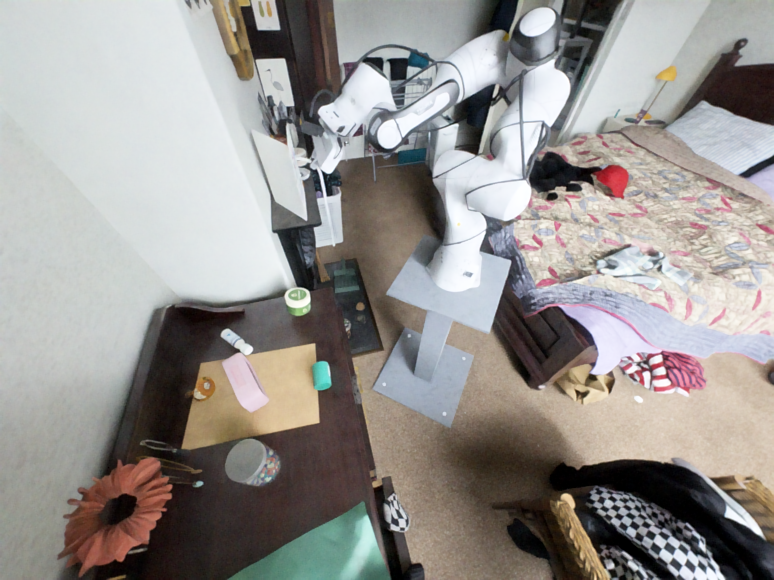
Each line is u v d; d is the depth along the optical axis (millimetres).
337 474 573
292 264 1011
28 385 412
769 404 1470
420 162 2891
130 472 333
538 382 1396
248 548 501
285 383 689
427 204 2641
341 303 1883
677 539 637
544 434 1377
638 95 2359
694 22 2033
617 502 751
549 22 584
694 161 1711
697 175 1665
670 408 1457
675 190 1577
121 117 505
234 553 497
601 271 1220
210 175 617
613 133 2060
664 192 1559
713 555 627
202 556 494
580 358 1210
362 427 664
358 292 1945
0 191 429
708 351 1272
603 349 1041
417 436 1370
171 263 757
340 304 1878
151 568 485
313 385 664
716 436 1372
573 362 1231
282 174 767
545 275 1209
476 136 3428
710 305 1154
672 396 1496
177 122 532
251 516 530
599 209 1525
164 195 623
